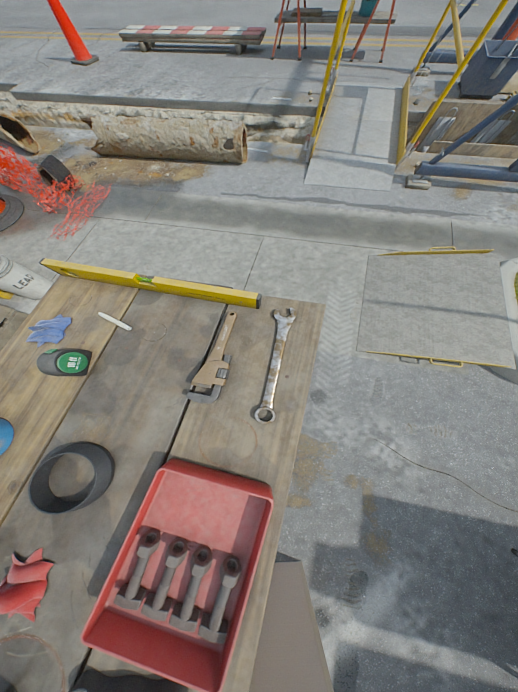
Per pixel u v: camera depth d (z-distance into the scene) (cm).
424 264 133.1
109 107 255.4
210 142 172.0
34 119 280.9
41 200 163.7
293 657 58.0
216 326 43.8
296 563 87.3
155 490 32.2
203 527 30.9
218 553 29.8
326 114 205.4
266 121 239.6
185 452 35.1
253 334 42.7
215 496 32.3
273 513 31.7
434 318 117.8
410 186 169.1
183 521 31.2
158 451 35.3
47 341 42.8
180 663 24.2
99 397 38.9
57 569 30.1
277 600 73.1
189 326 43.8
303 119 234.8
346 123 198.5
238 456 34.6
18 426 37.5
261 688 52.5
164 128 169.4
